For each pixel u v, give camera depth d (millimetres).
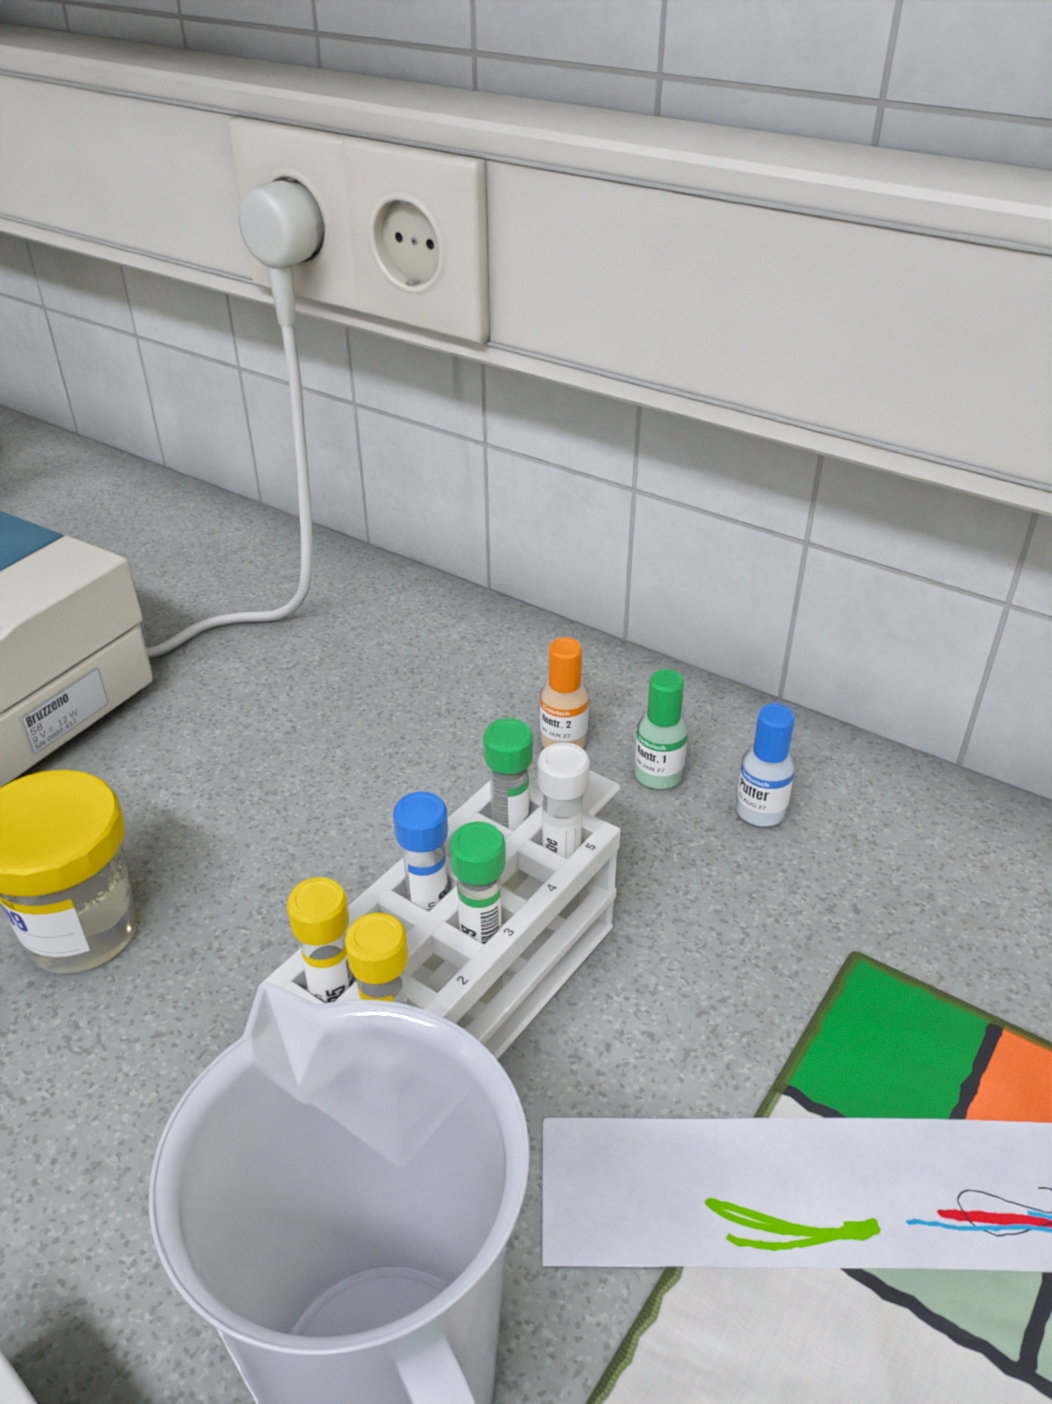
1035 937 508
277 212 549
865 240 432
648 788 585
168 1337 378
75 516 806
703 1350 374
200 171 609
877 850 550
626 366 521
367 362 688
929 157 448
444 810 424
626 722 626
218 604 718
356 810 573
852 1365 370
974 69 432
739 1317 382
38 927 471
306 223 557
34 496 829
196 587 734
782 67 470
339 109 538
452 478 698
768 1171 421
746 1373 368
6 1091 450
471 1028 441
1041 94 424
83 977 493
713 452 583
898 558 554
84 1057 462
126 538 782
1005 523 515
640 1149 429
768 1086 450
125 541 779
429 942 433
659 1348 374
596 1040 467
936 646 568
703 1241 401
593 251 500
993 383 433
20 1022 475
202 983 490
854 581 575
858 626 587
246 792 583
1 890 452
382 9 561
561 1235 404
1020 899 526
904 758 602
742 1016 476
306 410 741
